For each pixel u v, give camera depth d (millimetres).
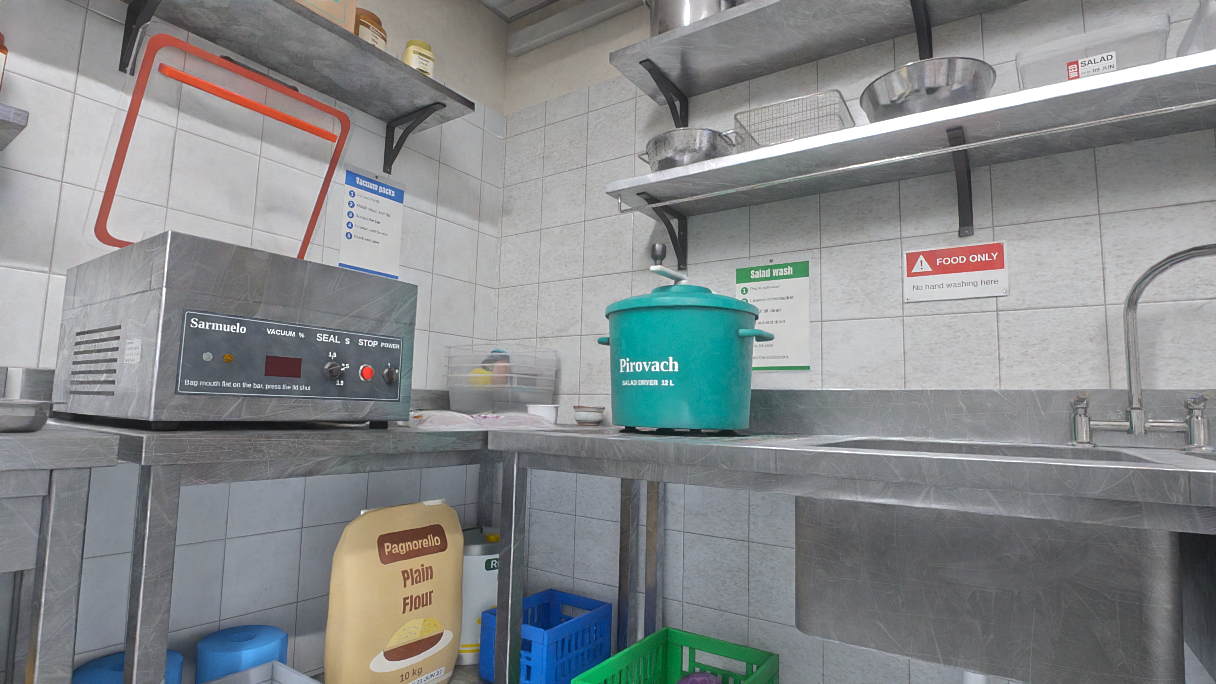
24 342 1196
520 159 2310
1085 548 775
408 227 1995
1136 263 1241
